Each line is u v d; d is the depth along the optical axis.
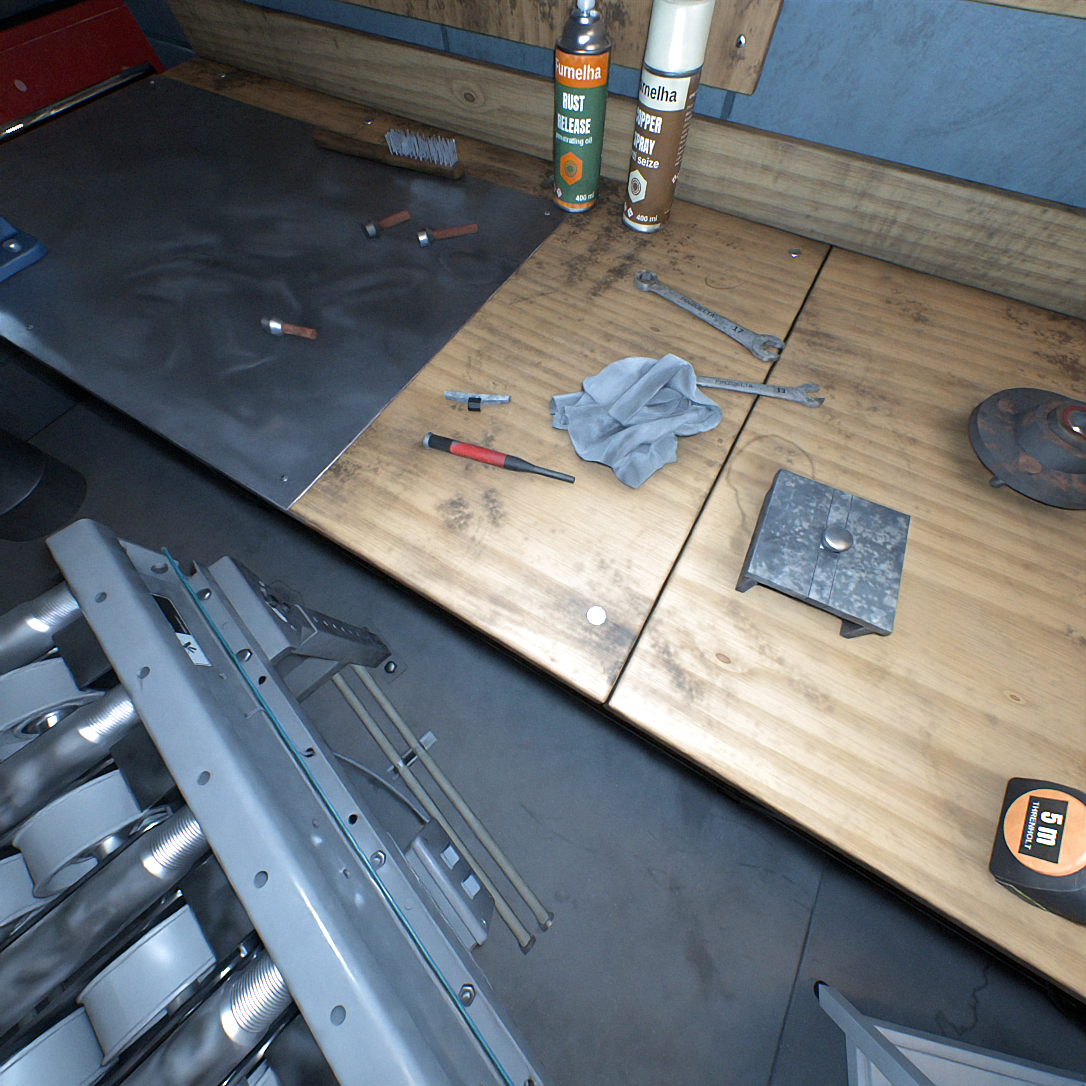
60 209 0.619
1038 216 0.452
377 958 0.443
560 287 0.536
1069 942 0.265
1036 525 0.387
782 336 0.494
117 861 0.391
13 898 0.402
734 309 0.515
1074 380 0.461
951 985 0.911
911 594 0.361
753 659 0.340
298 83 0.779
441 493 0.409
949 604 0.357
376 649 1.087
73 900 0.378
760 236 0.576
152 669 0.429
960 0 0.390
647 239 0.576
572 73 0.476
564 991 0.914
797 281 0.535
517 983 0.920
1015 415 0.402
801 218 0.558
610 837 1.029
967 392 0.455
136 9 0.862
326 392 0.463
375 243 0.576
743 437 0.433
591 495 0.406
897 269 0.543
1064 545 0.379
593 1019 0.895
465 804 1.024
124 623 0.446
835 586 0.322
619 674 0.340
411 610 1.275
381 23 0.653
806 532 0.341
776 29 0.458
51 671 0.470
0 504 1.253
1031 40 0.387
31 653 0.478
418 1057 0.337
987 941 0.282
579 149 0.536
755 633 0.349
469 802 1.063
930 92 0.440
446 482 0.414
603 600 0.362
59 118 0.738
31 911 0.406
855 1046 0.778
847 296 0.522
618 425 0.422
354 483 0.415
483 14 0.561
